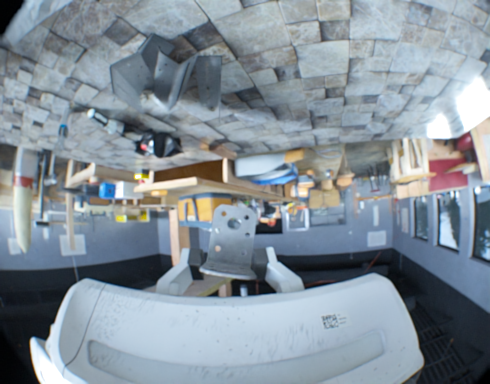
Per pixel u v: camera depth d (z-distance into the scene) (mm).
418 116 453
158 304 74
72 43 134
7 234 1810
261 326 72
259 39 247
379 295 83
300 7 178
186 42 234
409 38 181
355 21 186
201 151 806
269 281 125
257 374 51
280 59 297
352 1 149
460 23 78
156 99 356
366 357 52
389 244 7416
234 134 650
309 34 231
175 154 636
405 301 3079
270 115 524
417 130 562
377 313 73
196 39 232
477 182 1810
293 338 66
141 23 169
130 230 7947
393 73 289
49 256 3586
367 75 317
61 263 4055
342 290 90
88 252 5473
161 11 160
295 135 681
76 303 54
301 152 922
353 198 8222
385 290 86
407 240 5598
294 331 70
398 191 4304
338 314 76
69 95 251
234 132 633
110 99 331
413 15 129
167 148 550
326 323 72
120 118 427
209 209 1408
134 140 595
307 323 73
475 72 156
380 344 57
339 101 438
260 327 72
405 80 300
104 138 525
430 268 3556
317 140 735
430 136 601
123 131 480
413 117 466
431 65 221
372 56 257
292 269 6969
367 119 527
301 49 269
